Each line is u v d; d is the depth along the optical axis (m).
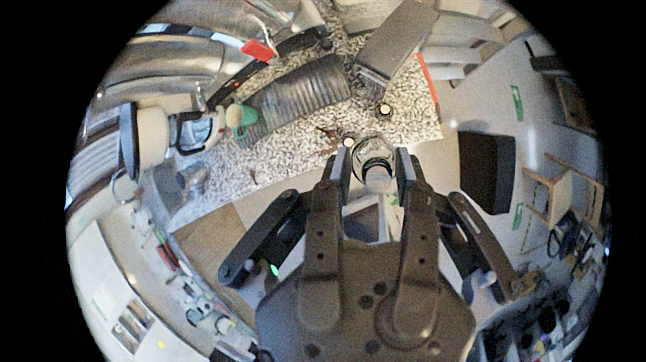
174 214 0.703
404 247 0.056
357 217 1.135
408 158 0.090
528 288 1.006
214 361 1.077
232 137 0.419
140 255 0.818
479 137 0.686
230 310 1.267
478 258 0.053
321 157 0.408
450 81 0.765
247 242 0.069
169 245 0.978
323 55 0.275
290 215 0.080
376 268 0.056
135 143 0.134
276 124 0.381
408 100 0.299
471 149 0.823
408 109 0.309
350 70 0.288
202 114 0.213
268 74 0.312
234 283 0.060
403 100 0.301
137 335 0.405
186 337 1.007
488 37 0.159
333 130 0.367
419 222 0.057
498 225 1.209
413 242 0.053
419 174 0.087
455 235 0.076
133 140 0.126
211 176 0.506
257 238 0.070
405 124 0.328
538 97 0.433
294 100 0.343
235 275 0.059
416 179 0.079
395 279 0.052
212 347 1.257
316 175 1.384
